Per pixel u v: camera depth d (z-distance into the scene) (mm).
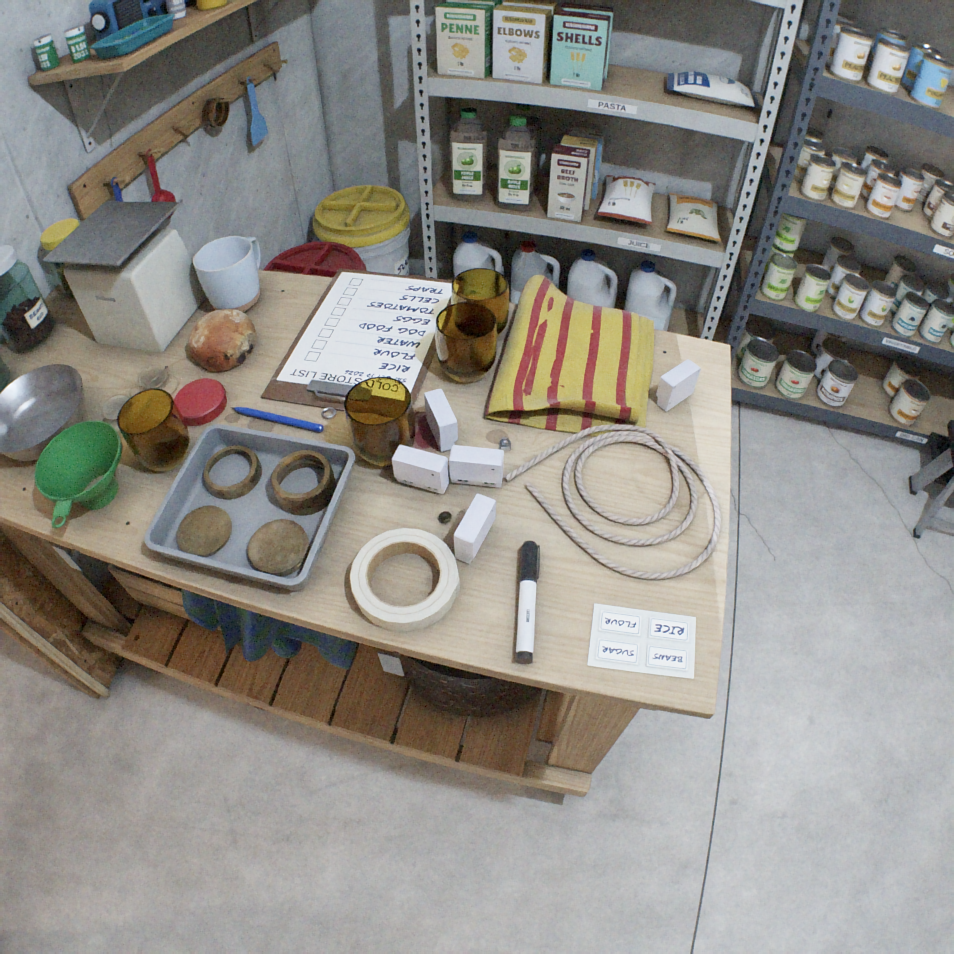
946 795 1253
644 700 611
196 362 903
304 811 1295
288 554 694
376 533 728
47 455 718
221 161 1468
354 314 955
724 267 1687
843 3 1240
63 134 953
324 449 763
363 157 2005
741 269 1746
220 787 1317
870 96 1140
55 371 837
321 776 1346
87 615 1300
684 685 619
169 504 715
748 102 1367
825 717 1408
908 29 1225
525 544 701
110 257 770
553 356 894
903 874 1151
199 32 1210
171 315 914
